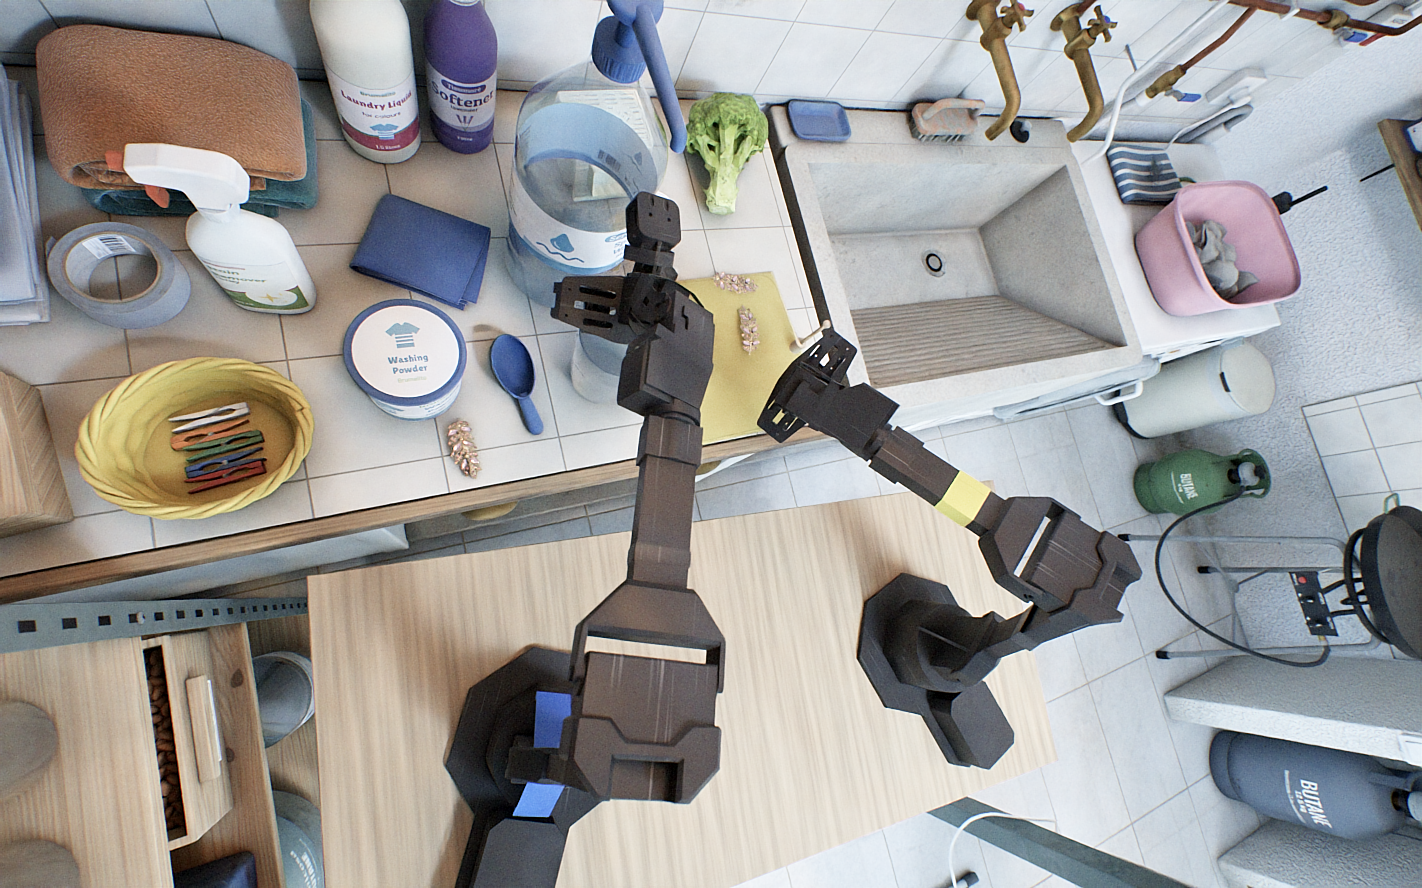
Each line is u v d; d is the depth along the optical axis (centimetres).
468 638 75.2
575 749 36.6
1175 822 230.5
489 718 73.5
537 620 78.4
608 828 76.5
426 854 69.3
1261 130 181.7
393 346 71.7
